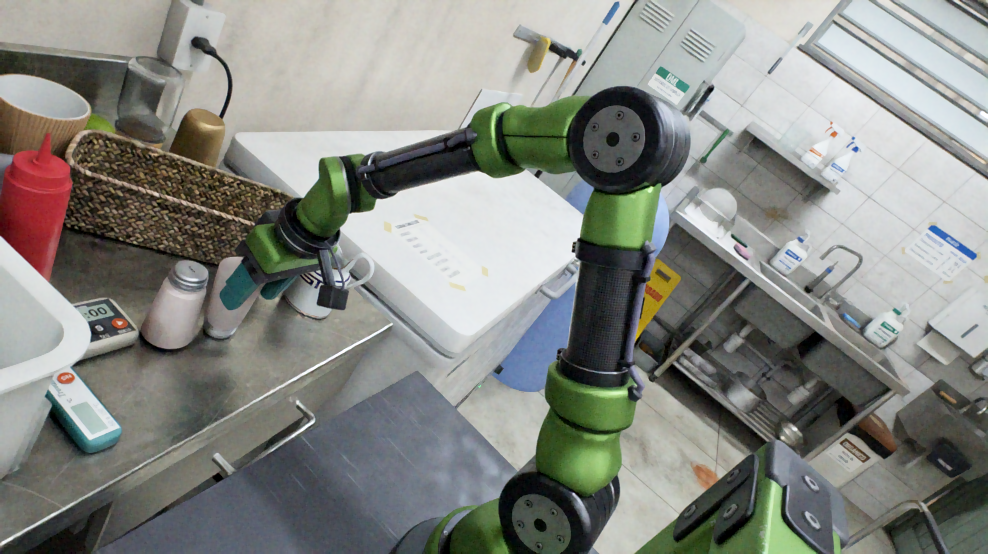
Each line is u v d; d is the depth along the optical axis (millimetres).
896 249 3260
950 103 3086
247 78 1220
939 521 3369
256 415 734
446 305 1089
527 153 447
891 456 3546
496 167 467
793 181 3376
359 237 1103
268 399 718
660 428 3035
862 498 3676
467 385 1758
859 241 3322
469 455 793
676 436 3066
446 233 1334
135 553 482
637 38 3089
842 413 3323
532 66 2389
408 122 1935
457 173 504
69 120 726
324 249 617
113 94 959
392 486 681
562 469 448
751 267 3017
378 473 684
